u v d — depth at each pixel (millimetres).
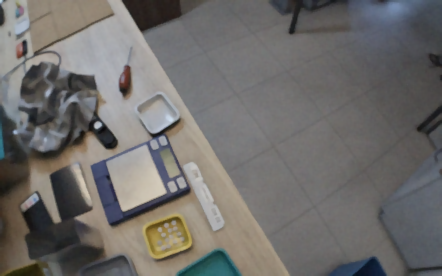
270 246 500
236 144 1575
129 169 540
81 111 573
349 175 1493
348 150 1557
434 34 2077
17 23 773
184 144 588
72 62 689
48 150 542
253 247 500
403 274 1236
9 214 517
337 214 1402
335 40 1935
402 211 1172
